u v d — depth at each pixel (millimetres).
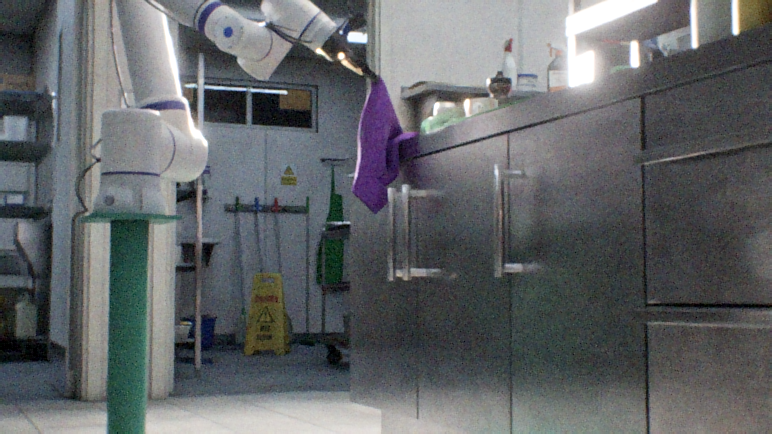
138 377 2908
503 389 2406
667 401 1880
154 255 4818
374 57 5311
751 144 1658
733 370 1730
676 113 1886
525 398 2318
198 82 6160
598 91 2078
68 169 4940
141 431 2907
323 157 10285
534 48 5633
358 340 3207
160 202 2941
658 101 1933
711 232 1787
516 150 2383
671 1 3230
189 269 6250
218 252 9846
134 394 2897
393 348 2970
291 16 2959
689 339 1831
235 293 9877
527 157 2339
